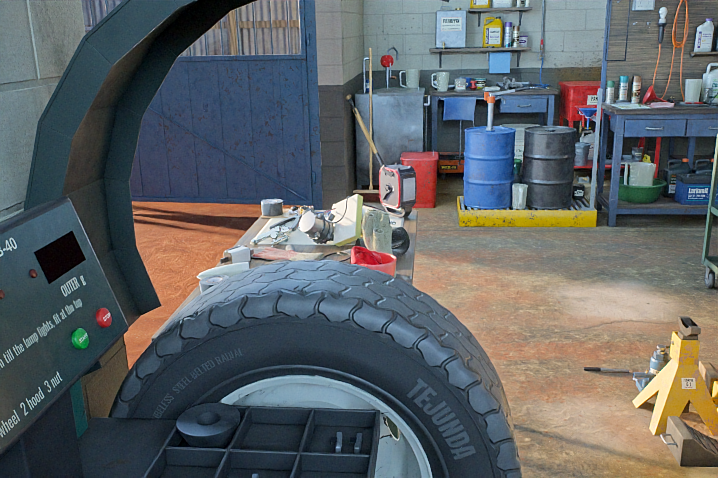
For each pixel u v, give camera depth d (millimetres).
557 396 2910
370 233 1937
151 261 4761
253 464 1017
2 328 795
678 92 5397
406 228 2476
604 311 3751
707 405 2620
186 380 1148
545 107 6609
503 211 5319
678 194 5307
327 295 1102
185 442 1090
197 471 1017
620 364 3168
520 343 3399
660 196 5502
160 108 5855
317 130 5677
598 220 5469
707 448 2417
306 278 1161
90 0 5695
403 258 2157
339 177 5773
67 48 1358
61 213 970
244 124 5767
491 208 5364
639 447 2549
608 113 5341
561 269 4404
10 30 1174
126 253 1380
